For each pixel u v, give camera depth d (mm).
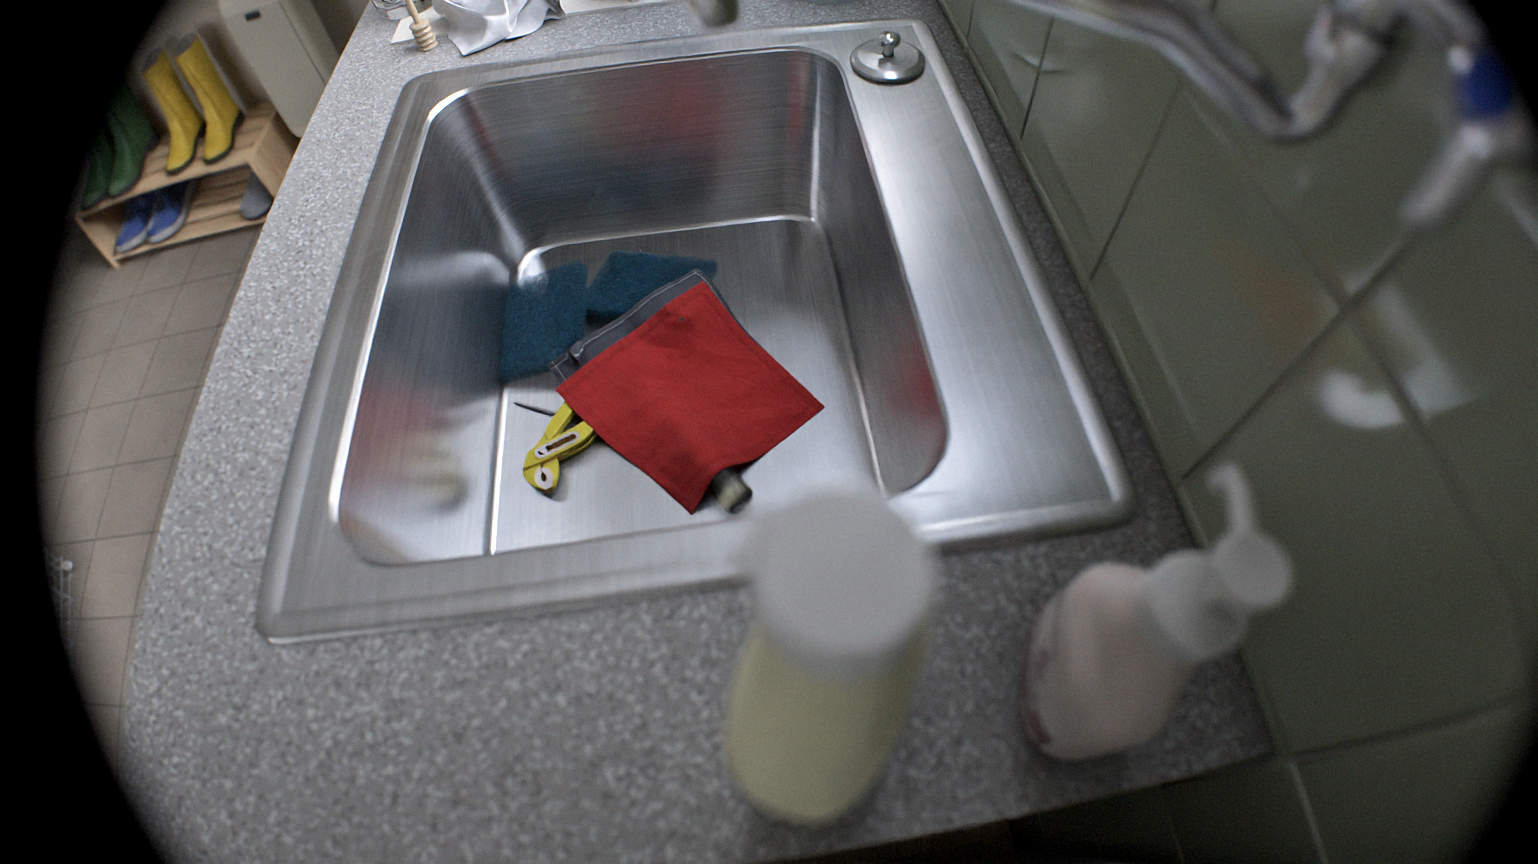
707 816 303
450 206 592
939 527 371
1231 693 327
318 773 307
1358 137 226
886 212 500
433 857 290
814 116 662
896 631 114
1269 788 320
